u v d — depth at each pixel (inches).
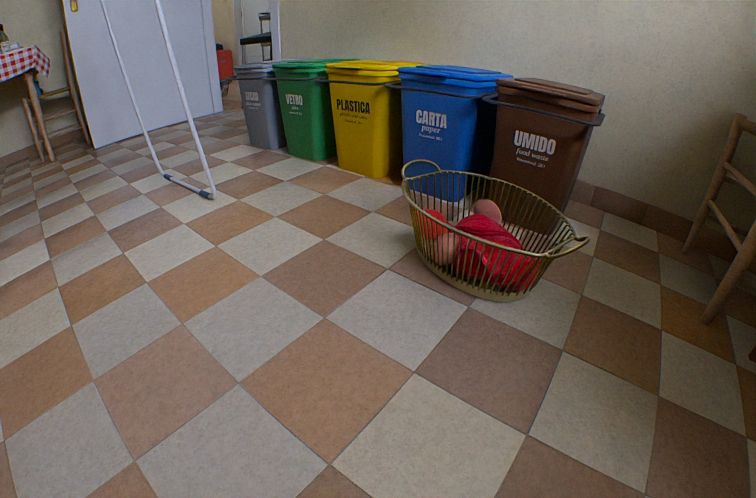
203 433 16.98
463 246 25.16
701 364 20.11
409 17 46.24
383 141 44.30
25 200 46.18
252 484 14.91
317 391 19.86
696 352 21.15
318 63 43.82
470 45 43.15
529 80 30.81
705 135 29.24
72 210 41.18
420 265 30.66
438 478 15.51
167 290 27.06
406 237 34.59
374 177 47.55
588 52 34.10
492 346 22.87
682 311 25.22
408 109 38.38
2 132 67.24
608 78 34.11
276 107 55.32
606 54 32.83
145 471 14.61
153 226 36.42
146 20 66.31
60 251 31.98
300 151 54.49
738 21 20.94
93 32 57.63
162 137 74.10
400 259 31.49
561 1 32.80
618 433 16.65
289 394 19.59
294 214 38.44
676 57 27.62
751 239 18.52
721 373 19.13
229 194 43.35
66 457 14.18
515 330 24.09
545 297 27.14
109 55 63.39
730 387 17.95
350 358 22.03
